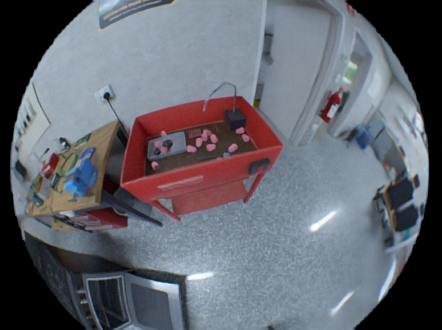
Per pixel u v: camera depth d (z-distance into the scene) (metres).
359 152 1.799
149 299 0.566
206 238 1.098
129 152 0.558
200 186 0.634
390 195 0.737
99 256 0.794
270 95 1.821
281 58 1.219
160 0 0.165
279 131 1.928
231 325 0.554
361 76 0.747
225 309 0.683
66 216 0.362
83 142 0.549
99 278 0.384
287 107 1.572
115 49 0.313
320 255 0.905
